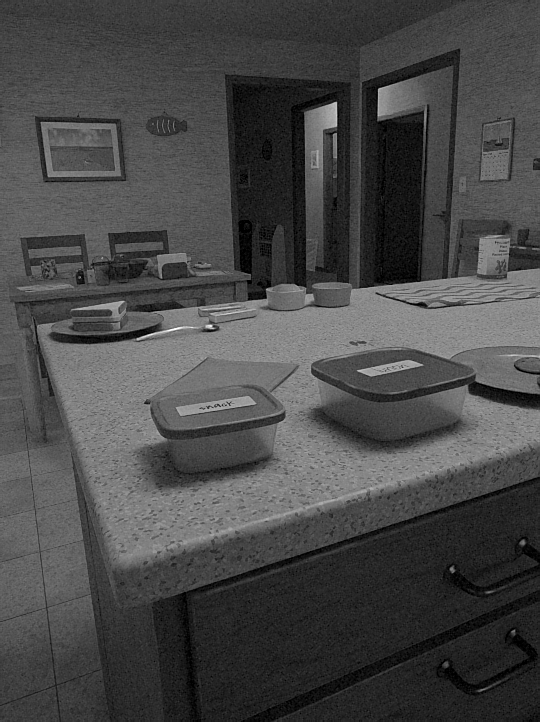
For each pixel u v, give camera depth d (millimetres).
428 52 4297
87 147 4274
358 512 433
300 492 437
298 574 460
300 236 6671
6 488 2337
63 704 1316
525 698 660
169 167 4580
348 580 486
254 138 7324
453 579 533
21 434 2888
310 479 456
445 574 537
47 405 3297
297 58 4824
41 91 4065
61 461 2568
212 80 4563
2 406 3305
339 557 475
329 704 514
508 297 1193
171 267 2887
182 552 374
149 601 372
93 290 2671
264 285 7569
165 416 483
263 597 450
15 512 2151
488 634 595
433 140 6202
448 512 523
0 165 4065
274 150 6858
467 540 543
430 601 540
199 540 381
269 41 4687
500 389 650
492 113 3838
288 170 6607
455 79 4078
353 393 519
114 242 3815
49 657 1454
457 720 610
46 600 1665
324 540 424
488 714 634
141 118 4399
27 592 1702
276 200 7005
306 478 458
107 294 2743
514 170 3743
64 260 3736
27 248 3601
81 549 1906
